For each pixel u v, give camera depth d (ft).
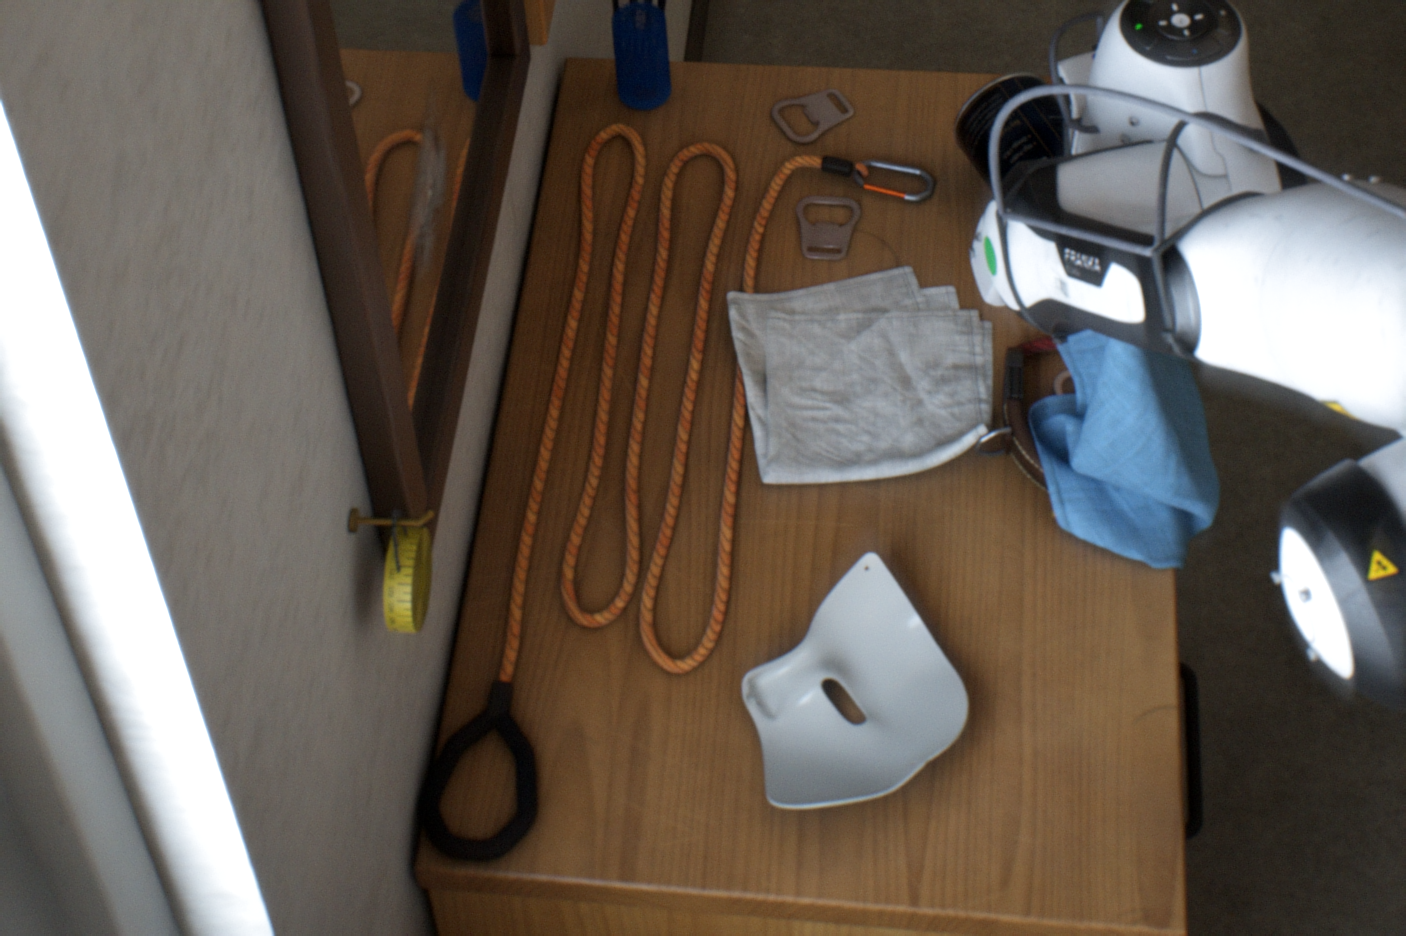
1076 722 5.742
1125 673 5.818
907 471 6.211
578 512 6.205
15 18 3.155
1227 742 8.560
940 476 6.230
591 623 5.990
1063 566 6.027
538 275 6.770
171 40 3.774
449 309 5.688
